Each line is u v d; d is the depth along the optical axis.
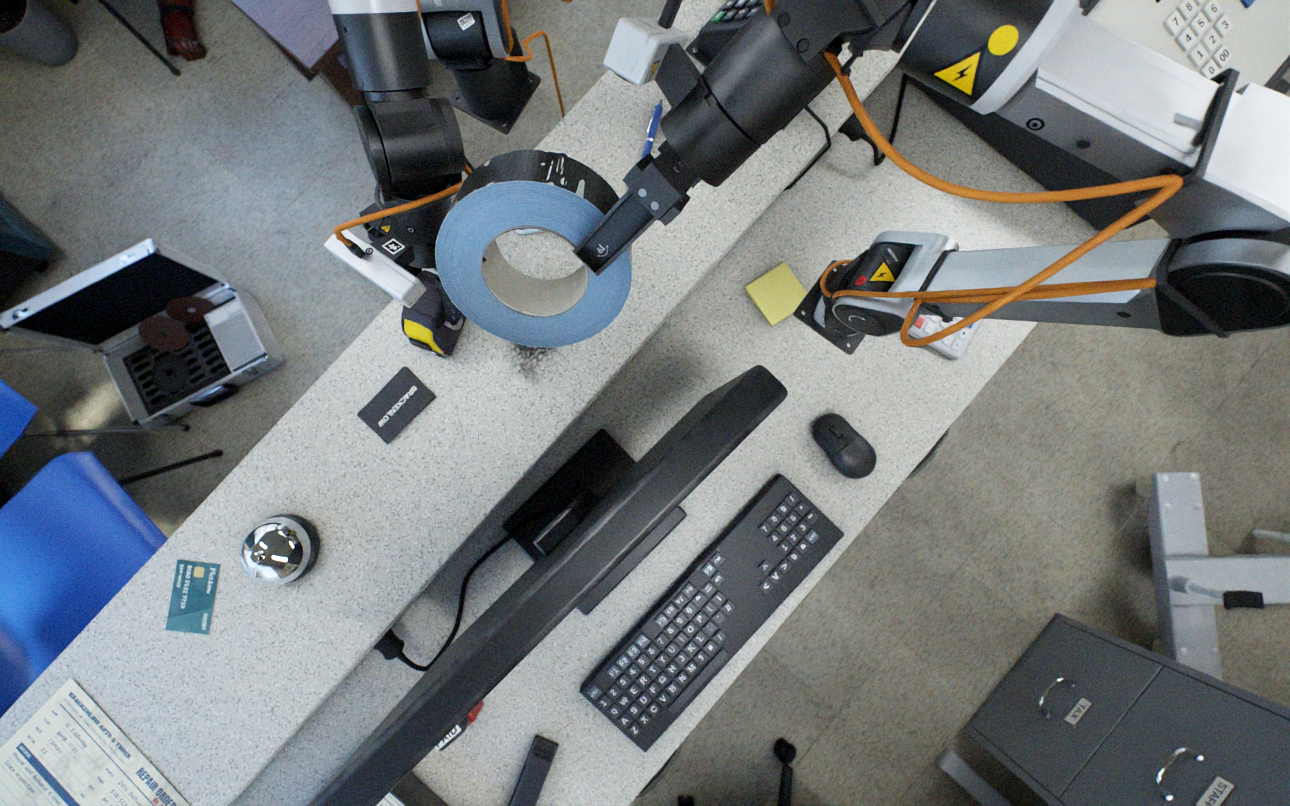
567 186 0.355
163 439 1.750
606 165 0.698
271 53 1.853
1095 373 1.739
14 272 1.696
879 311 0.511
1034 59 0.253
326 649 0.652
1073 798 1.276
